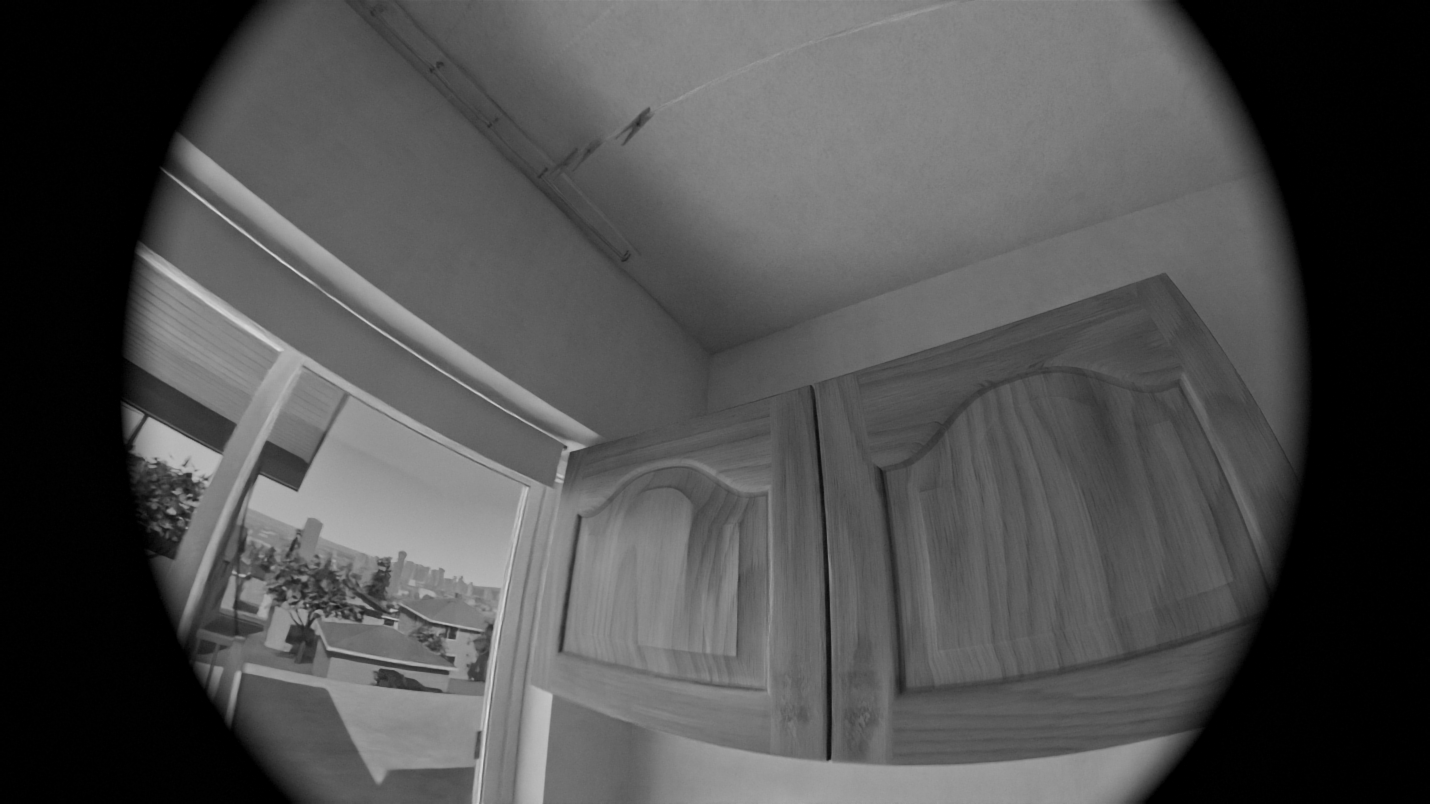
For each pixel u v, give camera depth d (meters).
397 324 0.424
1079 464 0.257
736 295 0.903
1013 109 0.472
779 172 0.643
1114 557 0.206
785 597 0.354
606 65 0.487
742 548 0.411
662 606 0.421
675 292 0.902
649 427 0.777
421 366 0.481
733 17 0.427
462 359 0.486
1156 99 0.366
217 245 0.242
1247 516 0.146
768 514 0.420
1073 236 0.634
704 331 1.011
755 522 0.423
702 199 0.698
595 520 0.564
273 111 0.248
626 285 0.836
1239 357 0.340
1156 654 0.153
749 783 0.479
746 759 0.508
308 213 0.295
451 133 0.496
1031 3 0.329
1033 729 0.178
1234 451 0.168
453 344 0.458
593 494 0.585
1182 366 0.222
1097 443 0.254
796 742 0.267
